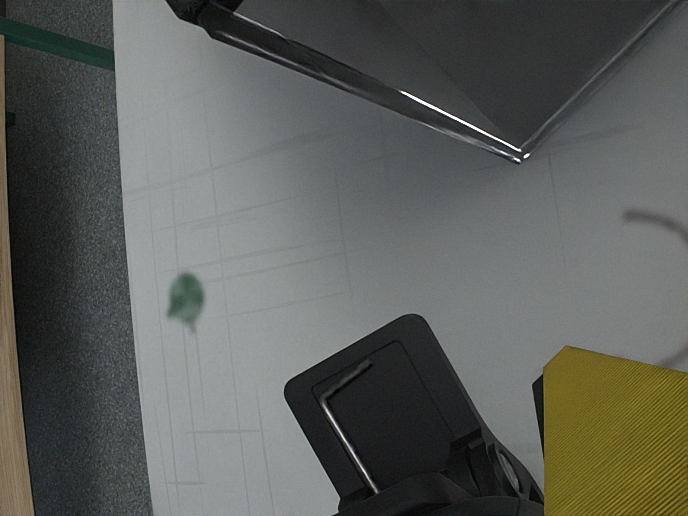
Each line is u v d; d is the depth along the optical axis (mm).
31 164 1649
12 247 1676
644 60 115
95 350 1508
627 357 115
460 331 131
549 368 62
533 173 125
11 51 1720
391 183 139
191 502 163
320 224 147
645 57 115
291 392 85
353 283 143
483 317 129
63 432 1558
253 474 154
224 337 159
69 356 1552
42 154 1629
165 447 167
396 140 139
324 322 146
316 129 148
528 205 125
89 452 1512
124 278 1468
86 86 1558
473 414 79
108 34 1529
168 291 168
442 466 81
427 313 134
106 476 1482
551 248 123
